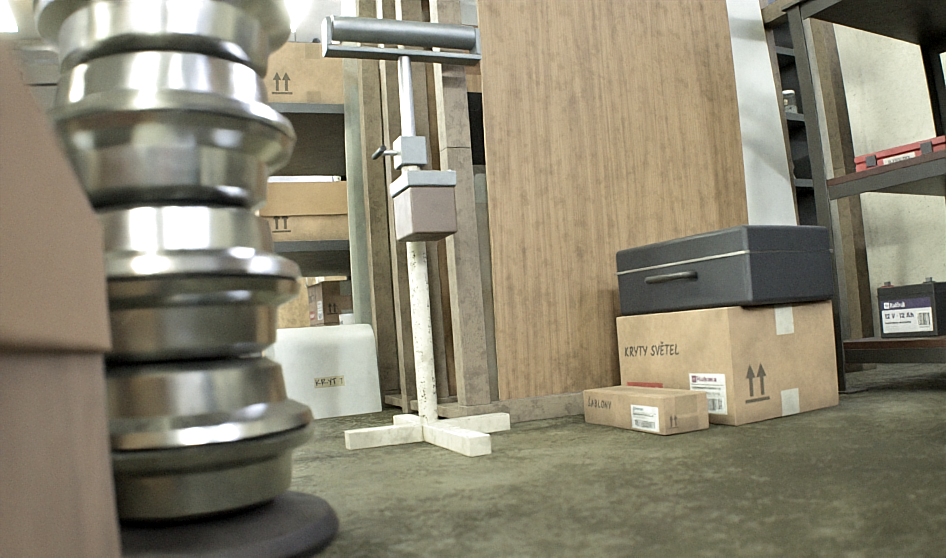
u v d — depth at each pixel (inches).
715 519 28.49
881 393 60.70
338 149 115.46
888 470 32.77
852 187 61.61
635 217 74.77
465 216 64.52
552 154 71.25
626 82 74.98
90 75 26.24
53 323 9.41
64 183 11.52
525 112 70.26
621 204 74.15
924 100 110.22
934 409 48.53
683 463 40.48
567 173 71.83
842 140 84.49
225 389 27.18
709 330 53.96
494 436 57.63
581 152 72.53
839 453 38.21
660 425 51.00
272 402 29.20
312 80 96.89
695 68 78.69
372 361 84.63
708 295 55.19
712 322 53.62
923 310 58.88
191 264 25.52
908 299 60.18
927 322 58.57
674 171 76.94
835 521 26.03
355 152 93.33
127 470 24.48
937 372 71.60
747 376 52.53
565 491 36.26
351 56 58.81
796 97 135.53
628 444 48.63
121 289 24.75
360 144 93.62
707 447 44.66
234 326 27.82
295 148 112.40
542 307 70.28
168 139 26.24
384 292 90.35
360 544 29.12
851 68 123.77
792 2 65.26
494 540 28.52
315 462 50.55
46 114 25.59
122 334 25.73
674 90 77.40
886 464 34.06
